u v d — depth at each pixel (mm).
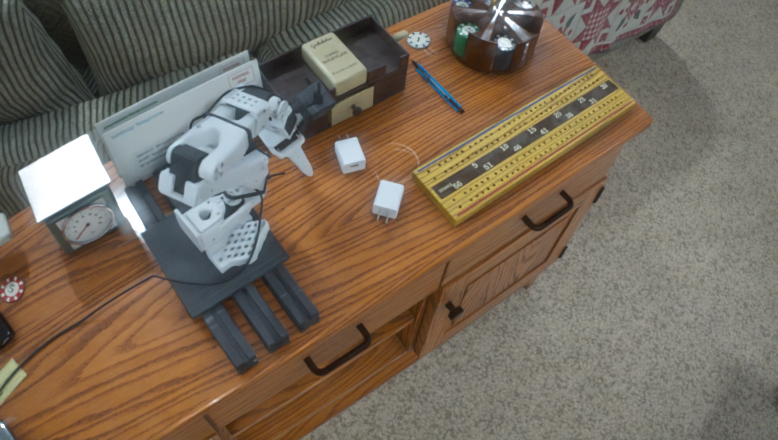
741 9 2402
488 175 918
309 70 936
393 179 924
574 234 1752
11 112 943
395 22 1181
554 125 978
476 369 1532
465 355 1549
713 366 1574
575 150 981
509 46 995
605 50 1855
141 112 830
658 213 1814
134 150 834
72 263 813
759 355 1598
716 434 1476
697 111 2049
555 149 954
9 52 839
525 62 1043
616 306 1647
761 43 2299
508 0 1009
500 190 906
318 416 1370
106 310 784
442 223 893
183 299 763
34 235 829
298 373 905
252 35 1055
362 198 904
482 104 1012
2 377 720
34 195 741
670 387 1537
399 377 1507
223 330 759
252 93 712
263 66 909
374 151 947
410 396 1485
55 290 791
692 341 1608
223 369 761
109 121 806
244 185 764
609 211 1802
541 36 1110
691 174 1902
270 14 1034
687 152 1948
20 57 860
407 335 1271
